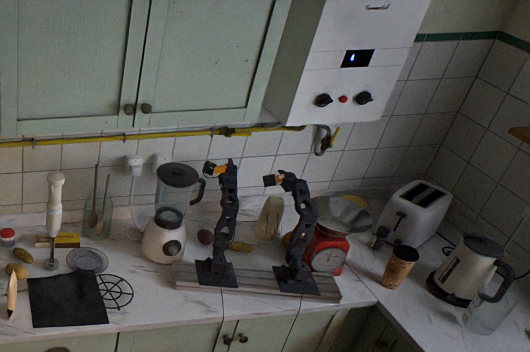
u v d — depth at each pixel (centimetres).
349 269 216.1
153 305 199.8
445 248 226.7
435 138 240.7
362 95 192.3
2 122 173.9
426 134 238.7
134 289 206.1
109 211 236.9
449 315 197.4
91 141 214.3
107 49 165.3
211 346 211.9
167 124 182.7
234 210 196.2
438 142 242.2
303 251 203.1
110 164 225.2
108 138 214.7
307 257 209.5
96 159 222.8
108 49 165.3
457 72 222.2
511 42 209.7
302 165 239.4
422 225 216.4
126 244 226.7
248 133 218.8
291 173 213.2
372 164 244.5
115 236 230.7
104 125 179.6
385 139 237.2
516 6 207.6
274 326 209.9
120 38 163.8
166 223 208.8
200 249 224.6
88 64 167.3
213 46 169.4
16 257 219.6
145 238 216.8
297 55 187.5
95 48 164.6
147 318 194.8
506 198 216.2
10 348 195.2
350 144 236.2
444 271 202.3
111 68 169.1
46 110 174.4
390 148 240.6
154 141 221.6
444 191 225.2
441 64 218.9
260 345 215.8
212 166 211.7
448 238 231.9
